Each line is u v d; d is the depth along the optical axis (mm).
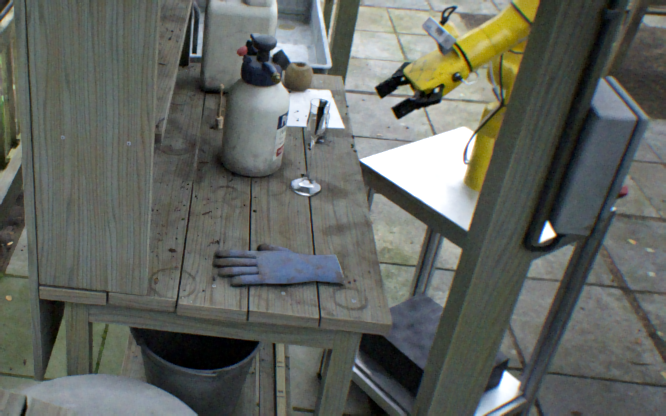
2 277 2775
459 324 1213
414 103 1559
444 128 3831
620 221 3208
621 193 1078
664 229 3172
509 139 1070
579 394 2411
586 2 937
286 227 1584
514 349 2566
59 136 1243
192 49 2574
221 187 1700
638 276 2910
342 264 1490
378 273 1471
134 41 1143
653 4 3916
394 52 4606
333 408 1516
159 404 1214
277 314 1371
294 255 1478
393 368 2220
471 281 1170
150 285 1420
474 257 1164
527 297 2788
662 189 3429
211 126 1930
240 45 1995
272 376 1977
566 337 2623
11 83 2949
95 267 1373
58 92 1202
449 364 1257
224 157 1756
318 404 1540
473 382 1270
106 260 1362
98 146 1244
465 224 1797
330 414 1525
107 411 1194
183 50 2196
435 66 1568
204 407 1739
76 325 1486
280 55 1645
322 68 2265
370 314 1374
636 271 2935
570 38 962
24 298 2686
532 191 1078
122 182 1274
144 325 1465
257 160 1710
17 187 2507
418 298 2364
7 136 3013
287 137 1896
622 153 1007
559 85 995
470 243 1188
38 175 1287
